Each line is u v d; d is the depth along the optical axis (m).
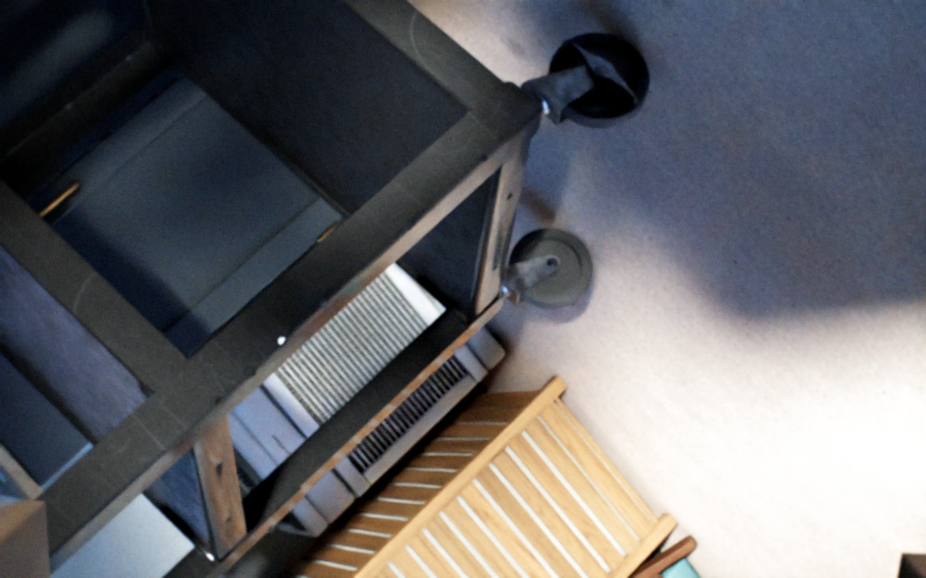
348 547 3.000
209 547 2.330
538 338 2.920
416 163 1.977
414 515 2.860
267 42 2.342
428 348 2.500
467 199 2.218
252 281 2.797
